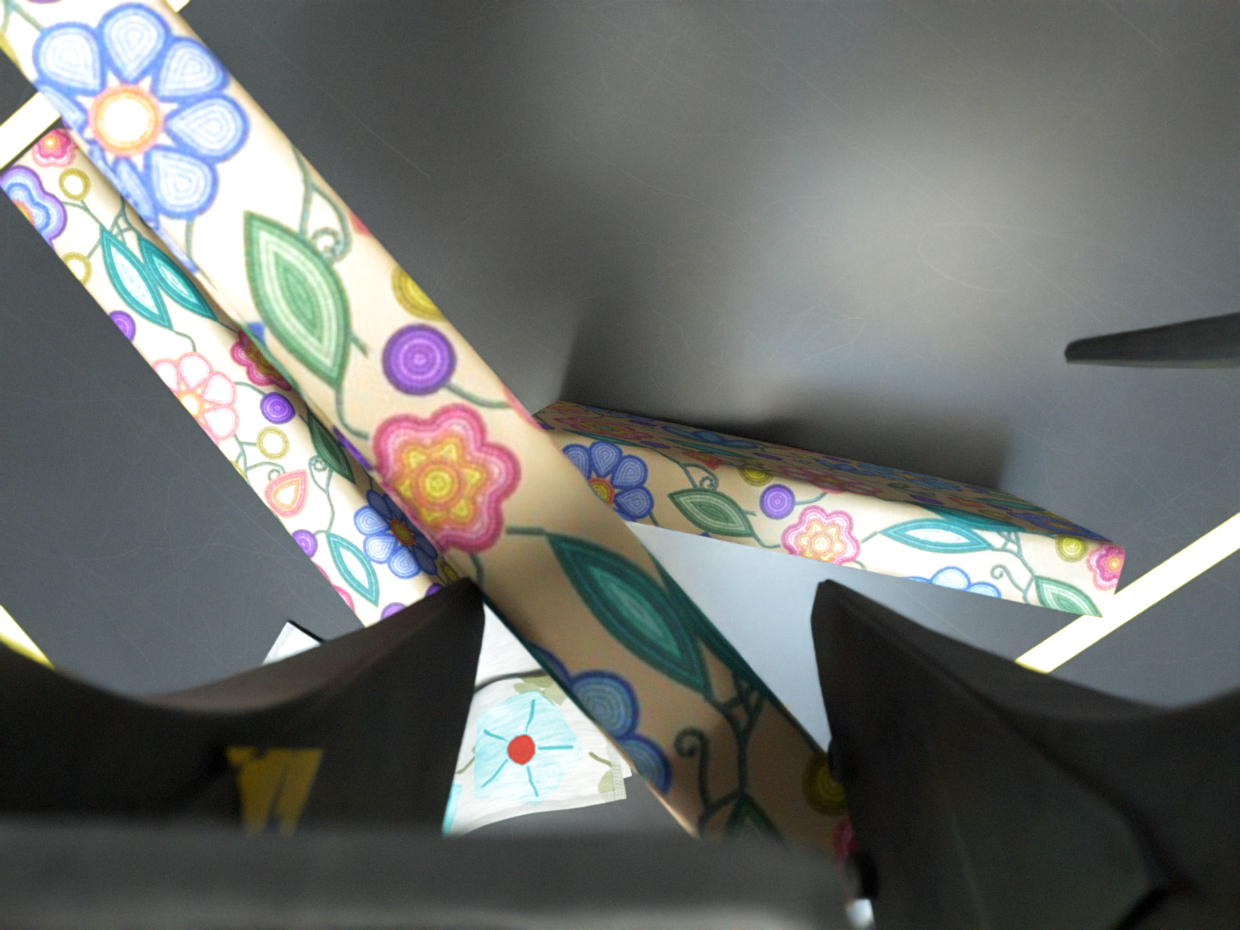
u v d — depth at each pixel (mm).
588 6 344
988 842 80
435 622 120
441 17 347
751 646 377
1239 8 333
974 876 83
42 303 370
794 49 343
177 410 374
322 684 86
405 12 347
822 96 345
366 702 94
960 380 357
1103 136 342
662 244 355
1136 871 57
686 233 354
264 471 271
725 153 349
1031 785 71
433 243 359
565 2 344
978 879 82
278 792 73
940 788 91
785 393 361
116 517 382
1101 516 362
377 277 130
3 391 376
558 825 392
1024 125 343
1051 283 351
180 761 61
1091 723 63
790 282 355
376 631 108
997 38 339
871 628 114
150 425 375
